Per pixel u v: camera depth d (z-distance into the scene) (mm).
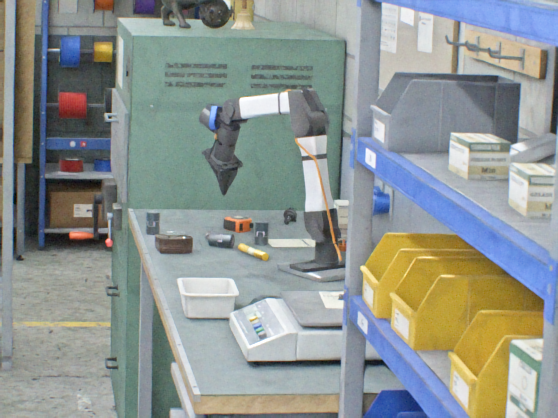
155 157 5108
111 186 5758
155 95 5073
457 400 2336
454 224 2281
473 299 2619
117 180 5484
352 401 3037
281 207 5203
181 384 3442
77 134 9057
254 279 4098
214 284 3815
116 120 5433
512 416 2142
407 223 4228
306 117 4144
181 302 3819
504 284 2625
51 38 8938
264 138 5154
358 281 2996
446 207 2325
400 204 4309
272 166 5174
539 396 1879
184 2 5439
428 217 4009
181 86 5081
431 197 2411
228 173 4420
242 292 3948
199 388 3120
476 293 2618
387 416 3013
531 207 2171
